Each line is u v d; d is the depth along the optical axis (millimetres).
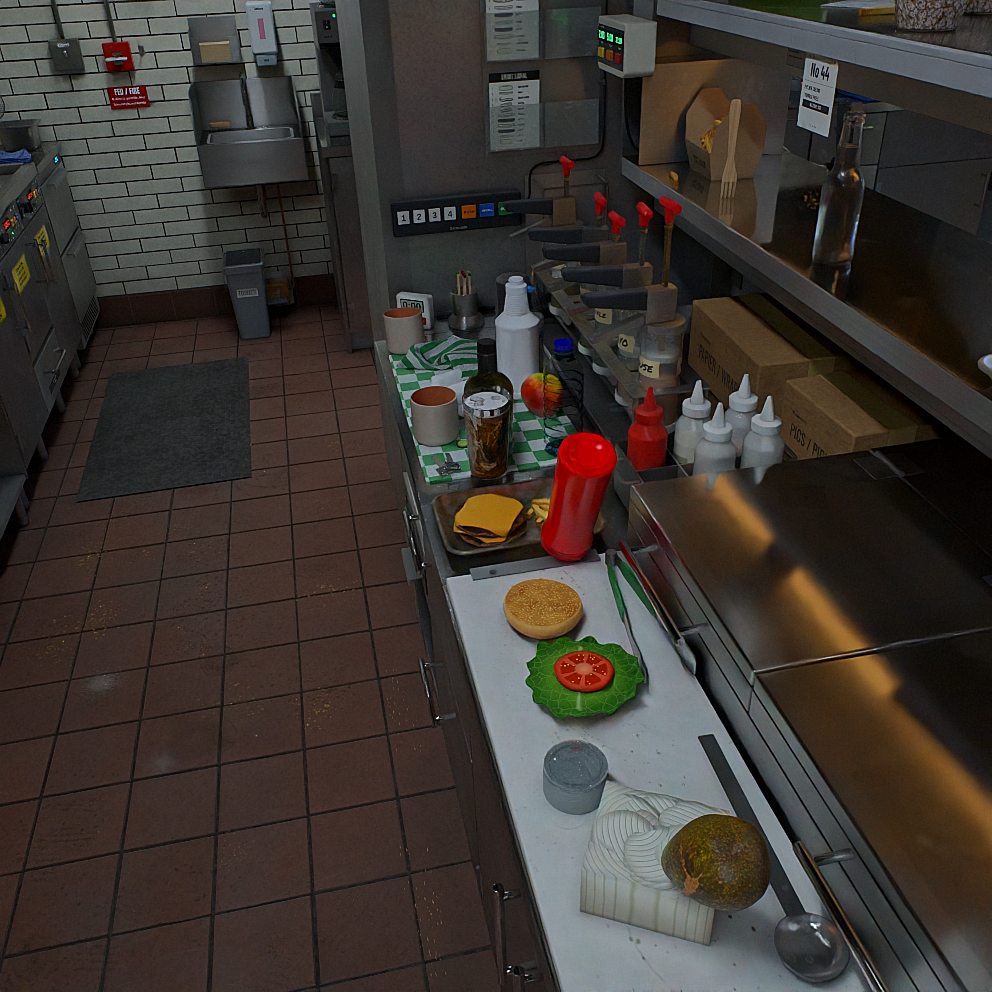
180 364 4204
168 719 2345
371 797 2117
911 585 1053
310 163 4408
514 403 1728
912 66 982
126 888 1940
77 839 2048
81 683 2466
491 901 1513
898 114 4178
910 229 1451
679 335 1981
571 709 1021
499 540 1341
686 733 1016
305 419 3706
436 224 1985
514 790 959
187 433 3626
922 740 861
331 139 3854
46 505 3226
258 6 3940
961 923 708
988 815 789
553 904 848
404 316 1964
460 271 2088
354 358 4194
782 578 1072
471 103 1907
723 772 962
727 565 1096
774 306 1738
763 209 1571
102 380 4088
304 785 2154
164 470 3391
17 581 2858
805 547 1121
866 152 4238
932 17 1032
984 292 1216
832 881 839
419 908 1878
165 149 4245
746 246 1445
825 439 1424
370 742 2257
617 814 850
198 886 1938
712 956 802
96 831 2064
